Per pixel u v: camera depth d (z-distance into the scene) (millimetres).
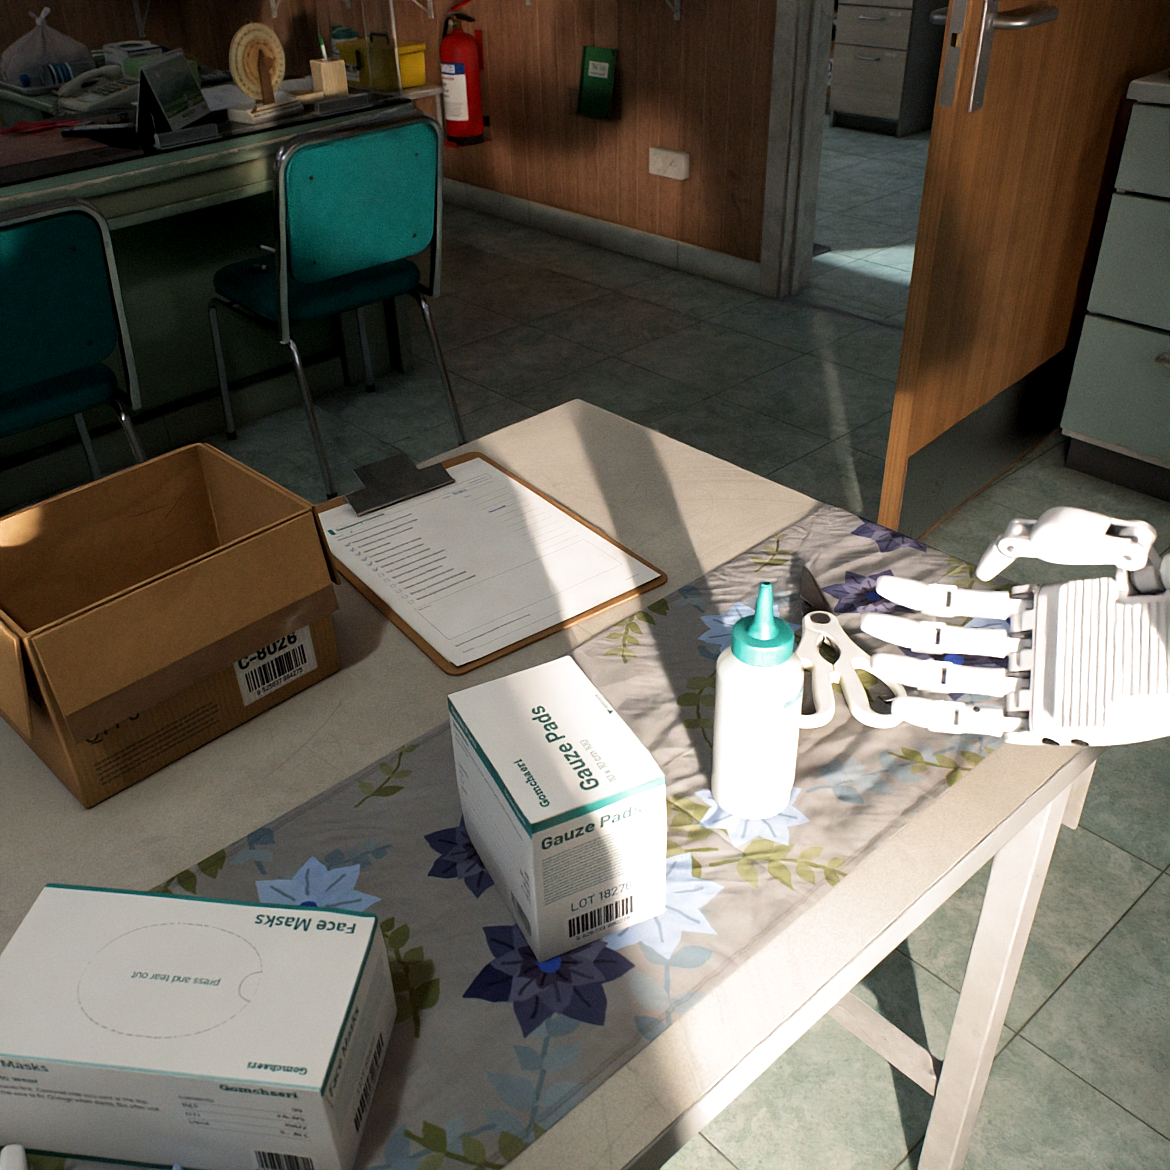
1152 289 2337
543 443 1244
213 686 840
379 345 3301
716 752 758
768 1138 1378
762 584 687
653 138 3858
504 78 4298
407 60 4502
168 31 4759
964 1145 1258
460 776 735
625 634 945
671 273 3985
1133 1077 1423
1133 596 521
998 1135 1369
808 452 2832
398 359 3344
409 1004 657
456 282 4010
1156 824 1767
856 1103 1410
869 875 723
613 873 664
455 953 685
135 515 921
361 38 4877
